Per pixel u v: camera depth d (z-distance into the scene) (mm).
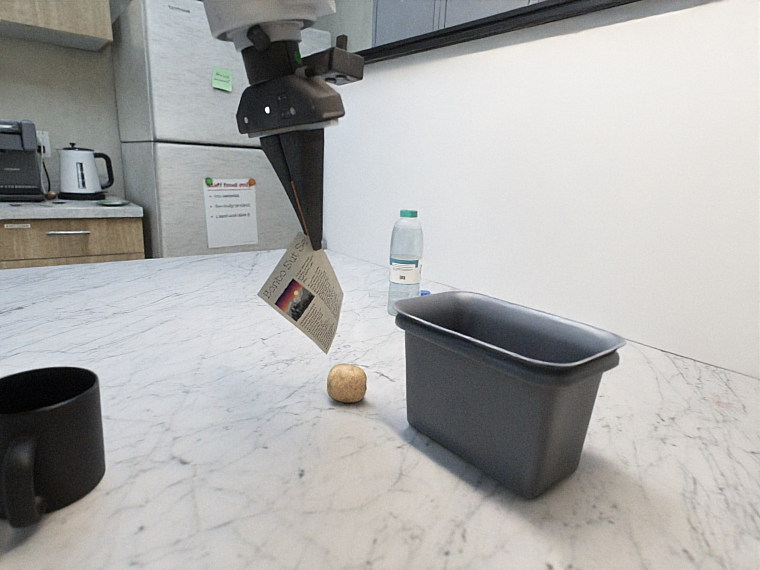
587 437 539
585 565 365
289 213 2188
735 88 707
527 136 980
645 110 802
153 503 408
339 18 2276
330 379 575
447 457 489
